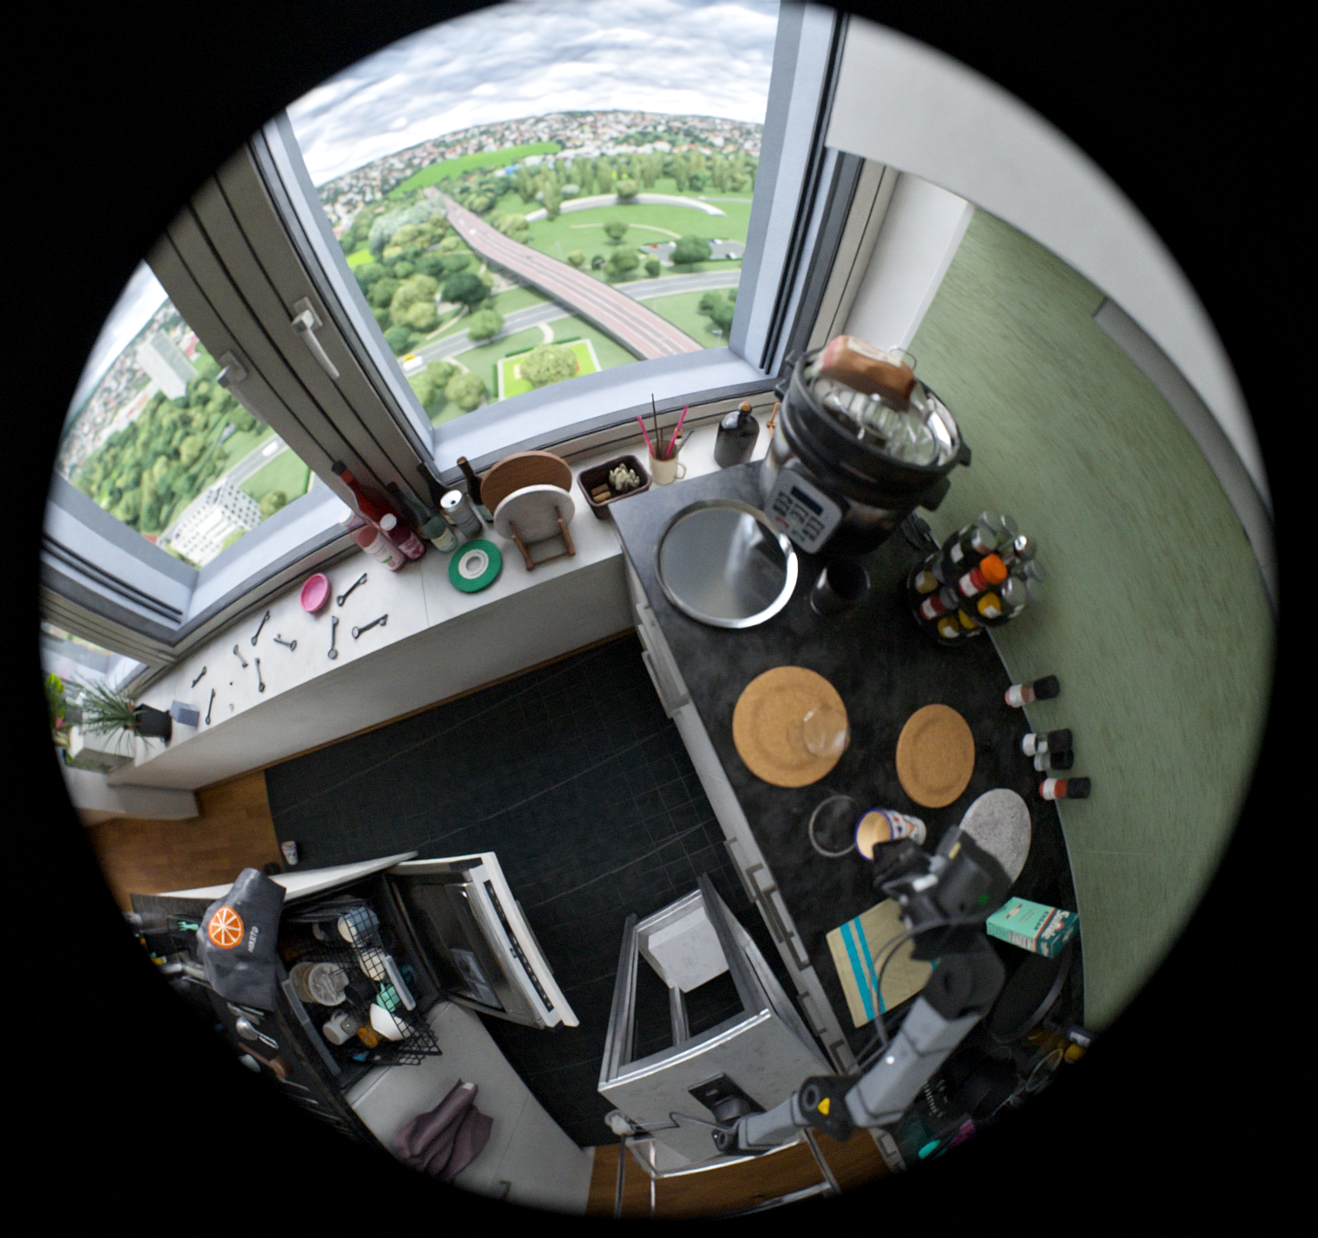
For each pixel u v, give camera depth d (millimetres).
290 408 477
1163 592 244
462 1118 347
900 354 591
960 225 309
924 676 598
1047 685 461
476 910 737
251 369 360
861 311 782
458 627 899
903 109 113
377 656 836
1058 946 237
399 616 843
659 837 1259
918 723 556
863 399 502
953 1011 148
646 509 715
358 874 812
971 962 177
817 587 588
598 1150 554
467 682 1338
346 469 641
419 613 847
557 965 1034
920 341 526
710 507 715
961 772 519
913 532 717
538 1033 885
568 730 1405
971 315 399
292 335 369
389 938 920
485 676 1359
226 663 758
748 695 577
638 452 1042
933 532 709
